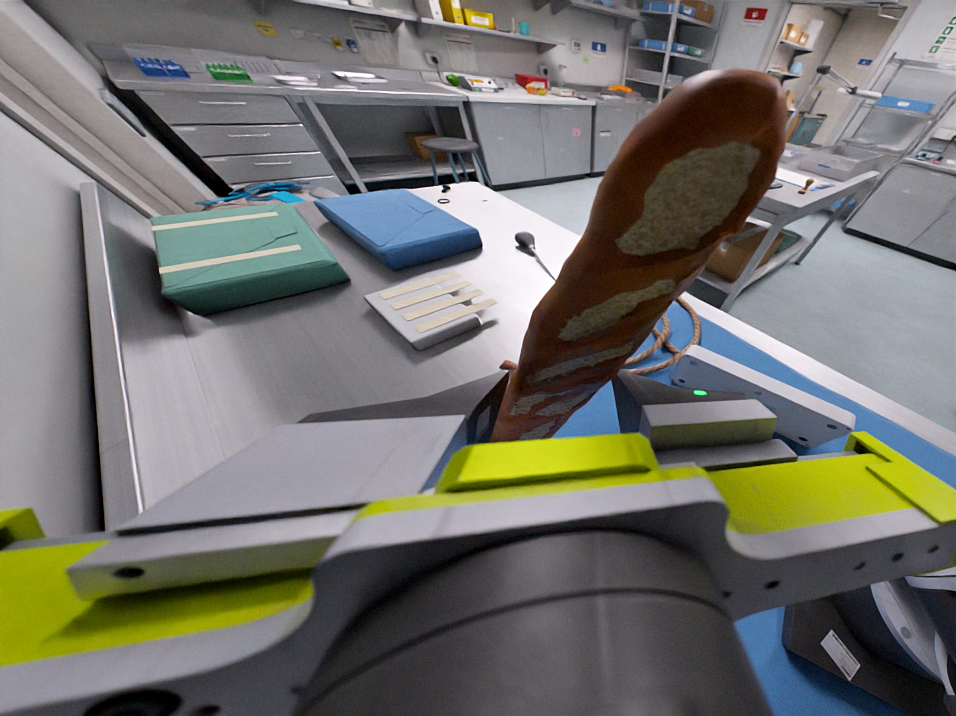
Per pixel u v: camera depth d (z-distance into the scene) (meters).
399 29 2.200
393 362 0.409
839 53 6.108
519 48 2.748
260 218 0.543
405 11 2.161
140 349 0.315
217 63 1.563
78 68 1.256
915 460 0.394
